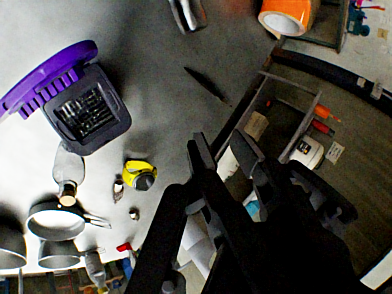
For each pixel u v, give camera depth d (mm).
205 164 77
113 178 235
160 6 119
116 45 124
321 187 59
